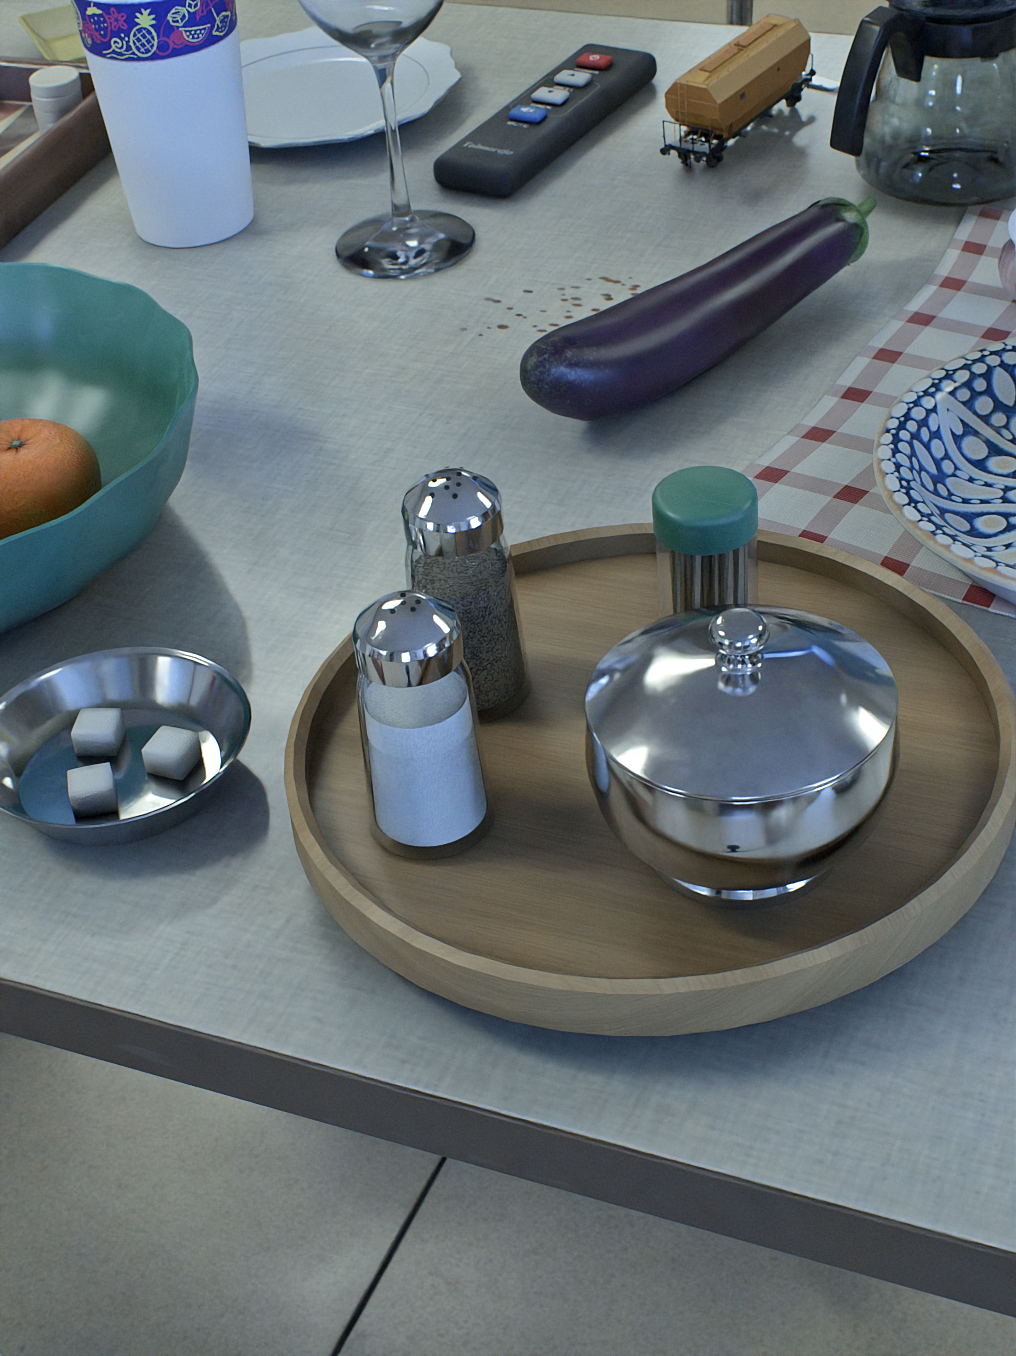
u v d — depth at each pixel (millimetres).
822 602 816
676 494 763
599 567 844
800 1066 676
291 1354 1492
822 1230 641
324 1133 1640
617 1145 659
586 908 701
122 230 1158
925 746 748
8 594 826
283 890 756
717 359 981
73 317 975
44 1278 1558
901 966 705
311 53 1300
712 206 1125
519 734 771
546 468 948
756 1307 1491
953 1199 632
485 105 1244
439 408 993
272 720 828
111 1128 1661
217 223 1132
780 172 1149
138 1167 1629
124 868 771
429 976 686
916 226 1091
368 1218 1576
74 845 782
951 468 904
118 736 814
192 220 1126
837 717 659
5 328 987
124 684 833
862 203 1044
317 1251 1557
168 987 724
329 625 872
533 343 932
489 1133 677
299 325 1063
